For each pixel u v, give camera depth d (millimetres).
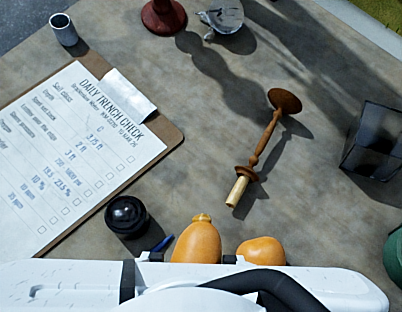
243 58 652
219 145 596
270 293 124
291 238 558
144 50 639
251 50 659
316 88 646
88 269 200
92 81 607
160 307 109
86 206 541
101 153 569
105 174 559
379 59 678
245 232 555
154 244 537
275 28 679
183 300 113
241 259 266
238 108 620
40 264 201
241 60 651
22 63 610
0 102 585
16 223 525
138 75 623
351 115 635
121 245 533
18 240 518
